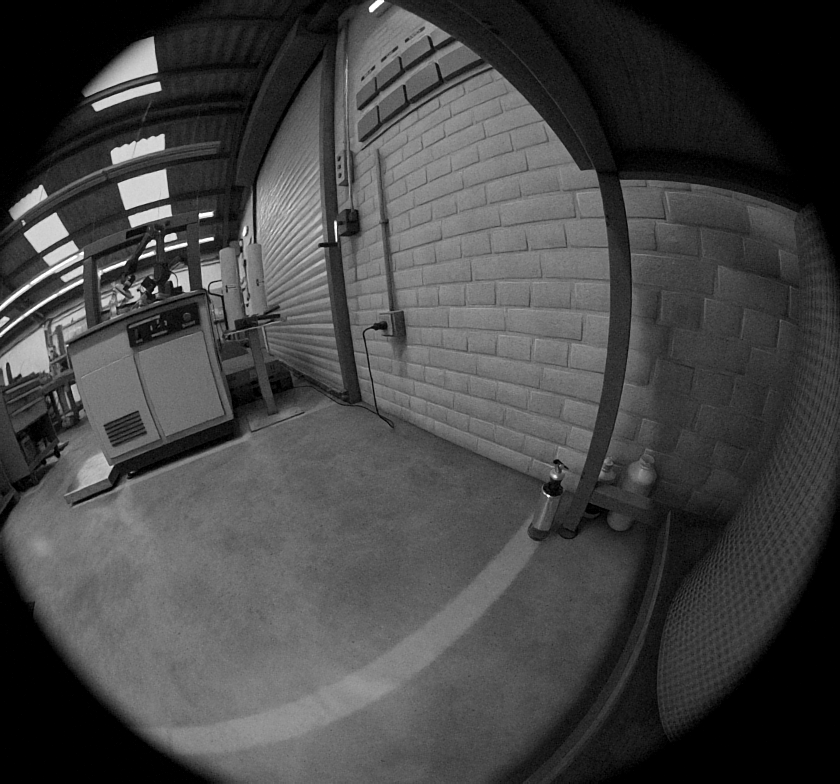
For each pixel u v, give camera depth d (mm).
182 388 898
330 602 414
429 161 647
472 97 419
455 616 374
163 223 731
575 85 81
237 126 1865
